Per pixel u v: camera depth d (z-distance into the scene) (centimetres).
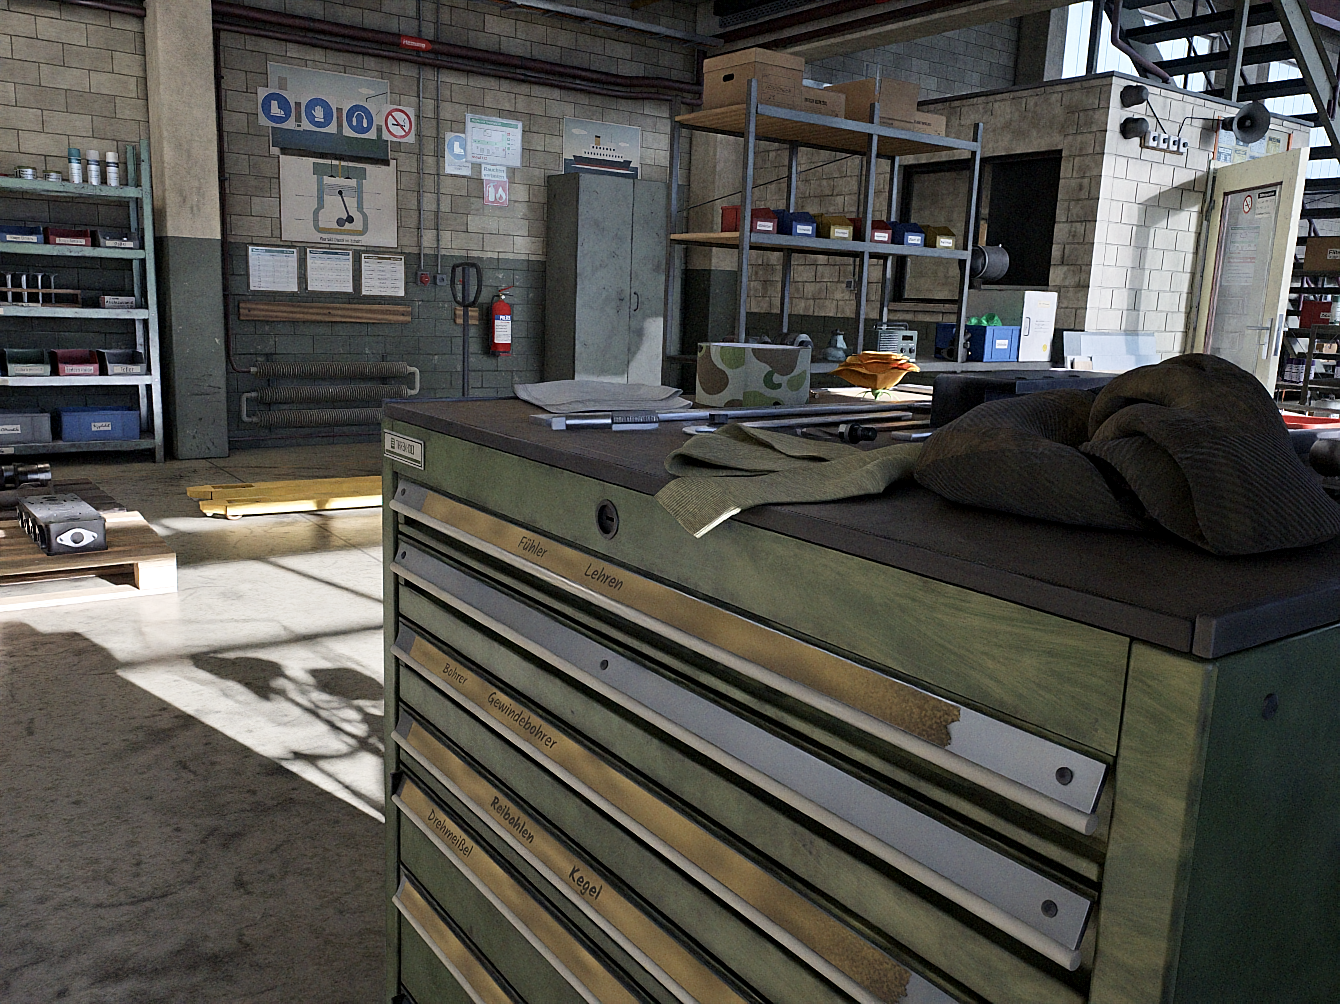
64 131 625.0
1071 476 50.1
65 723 268.7
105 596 370.6
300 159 703.0
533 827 77.1
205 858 208.8
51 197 626.7
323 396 724.9
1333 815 44.7
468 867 85.6
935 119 564.9
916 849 47.0
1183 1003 39.4
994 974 45.2
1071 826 40.0
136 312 624.8
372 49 709.1
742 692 57.4
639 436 79.1
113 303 632.6
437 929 92.7
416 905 96.2
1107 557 45.9
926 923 48.0
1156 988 38.9
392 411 93.4
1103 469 51.9
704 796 60.9
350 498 522.9
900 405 105.7
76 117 627.3
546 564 71.6
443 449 85.2
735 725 57.3
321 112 705.6
